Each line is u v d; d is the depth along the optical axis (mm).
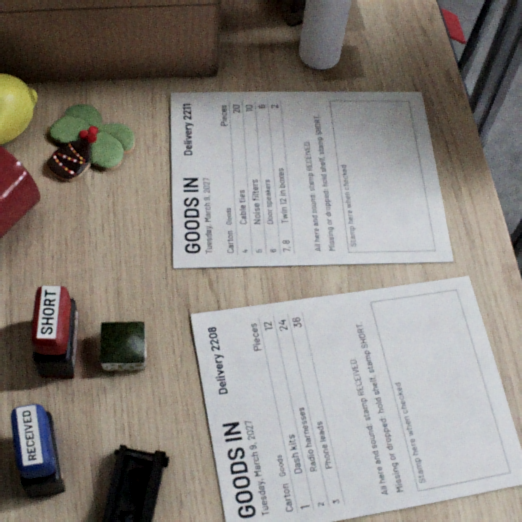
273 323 895
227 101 1018
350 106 1025
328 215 956
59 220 938
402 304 913
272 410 854
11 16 924
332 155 992
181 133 994
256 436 841
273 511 809
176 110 1008
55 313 806
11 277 904
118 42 974
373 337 894
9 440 827
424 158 997
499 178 2095
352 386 869
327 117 1015
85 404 848
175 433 840
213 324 891
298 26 1079
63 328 804
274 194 964
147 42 978
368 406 861
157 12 939
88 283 906
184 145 987
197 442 837
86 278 909
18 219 897
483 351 893
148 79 1029
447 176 990
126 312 894
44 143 981
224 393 859
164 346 880
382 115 1021
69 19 936
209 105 1014
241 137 996
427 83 1050
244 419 848
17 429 756
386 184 978
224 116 1008
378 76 1050
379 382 873
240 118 1008
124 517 788
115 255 922
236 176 972
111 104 1010
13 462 817
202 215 948
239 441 838
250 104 1018
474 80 2228
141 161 976
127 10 933
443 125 1022
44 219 937
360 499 818
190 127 998
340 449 840
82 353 871
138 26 955
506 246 953
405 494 823
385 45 1073
